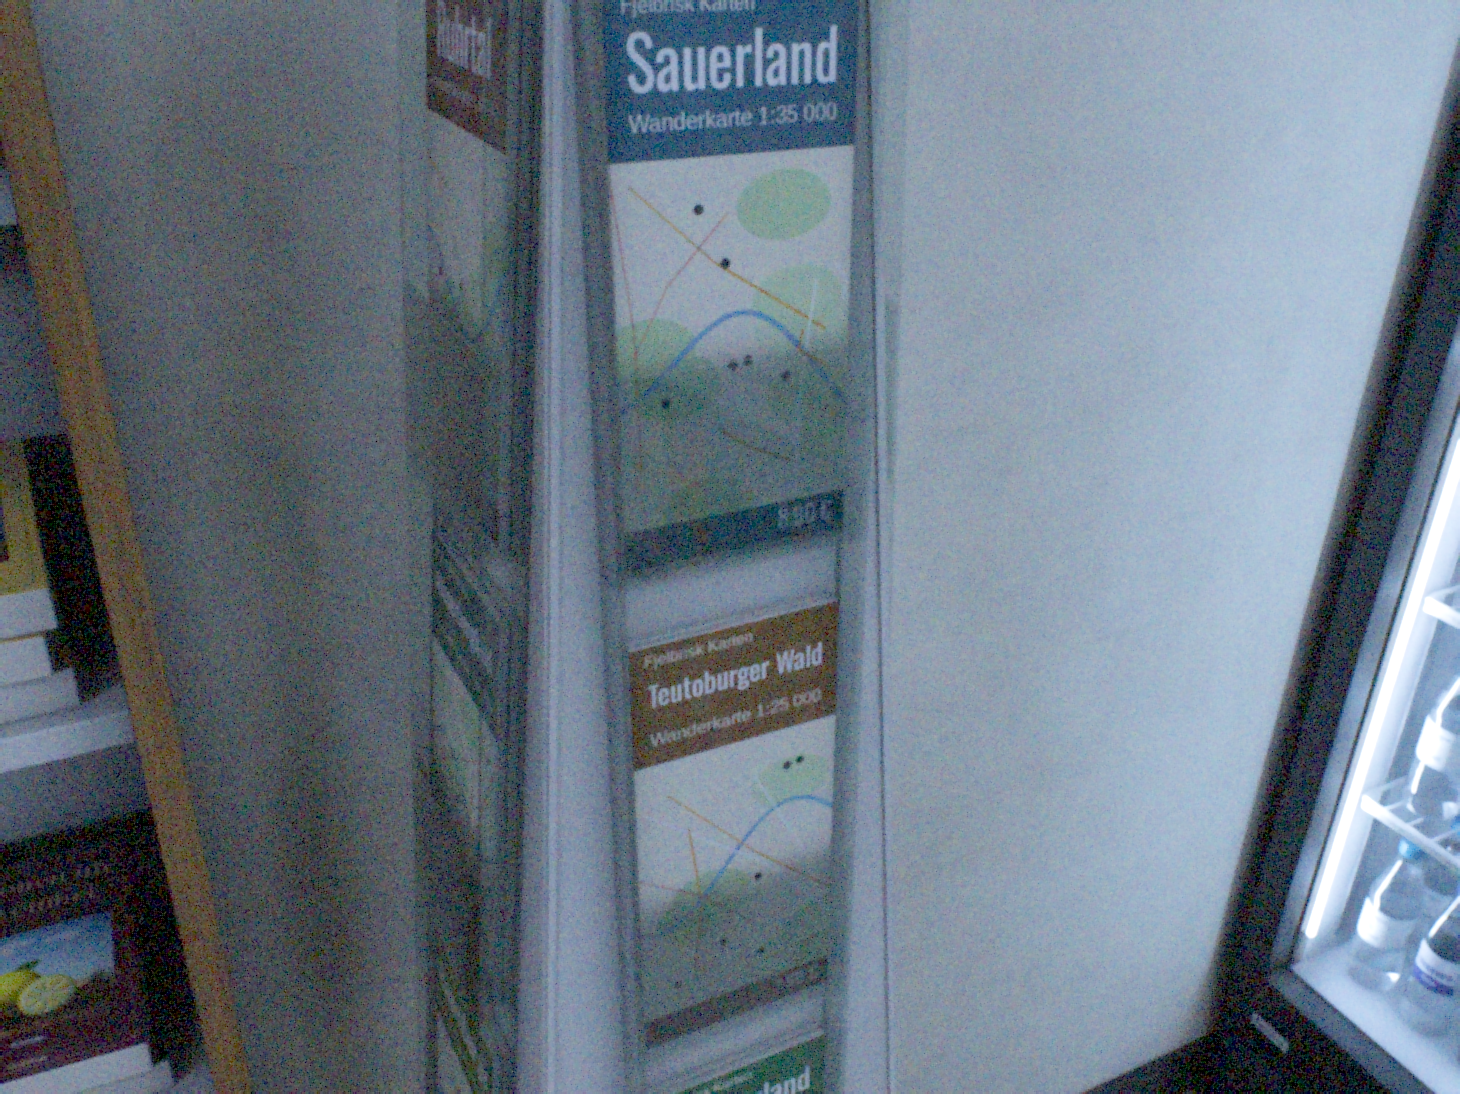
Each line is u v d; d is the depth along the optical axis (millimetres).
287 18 781
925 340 1105
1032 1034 1661
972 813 1411
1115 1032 1756
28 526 647
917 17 971
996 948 1542
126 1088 735
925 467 1166
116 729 627
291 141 811
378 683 1005
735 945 718
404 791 1060
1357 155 1246
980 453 1189
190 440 861
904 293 1074
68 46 737
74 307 512
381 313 883
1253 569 1453
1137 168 1130
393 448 929
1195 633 1455
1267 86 1157
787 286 581
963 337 1122
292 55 791
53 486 816
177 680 929
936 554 1219
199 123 783
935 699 1305
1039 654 1348
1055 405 1206
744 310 576
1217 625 1467
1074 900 1574
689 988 714
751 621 642
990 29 1004
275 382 870
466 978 811
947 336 1114
